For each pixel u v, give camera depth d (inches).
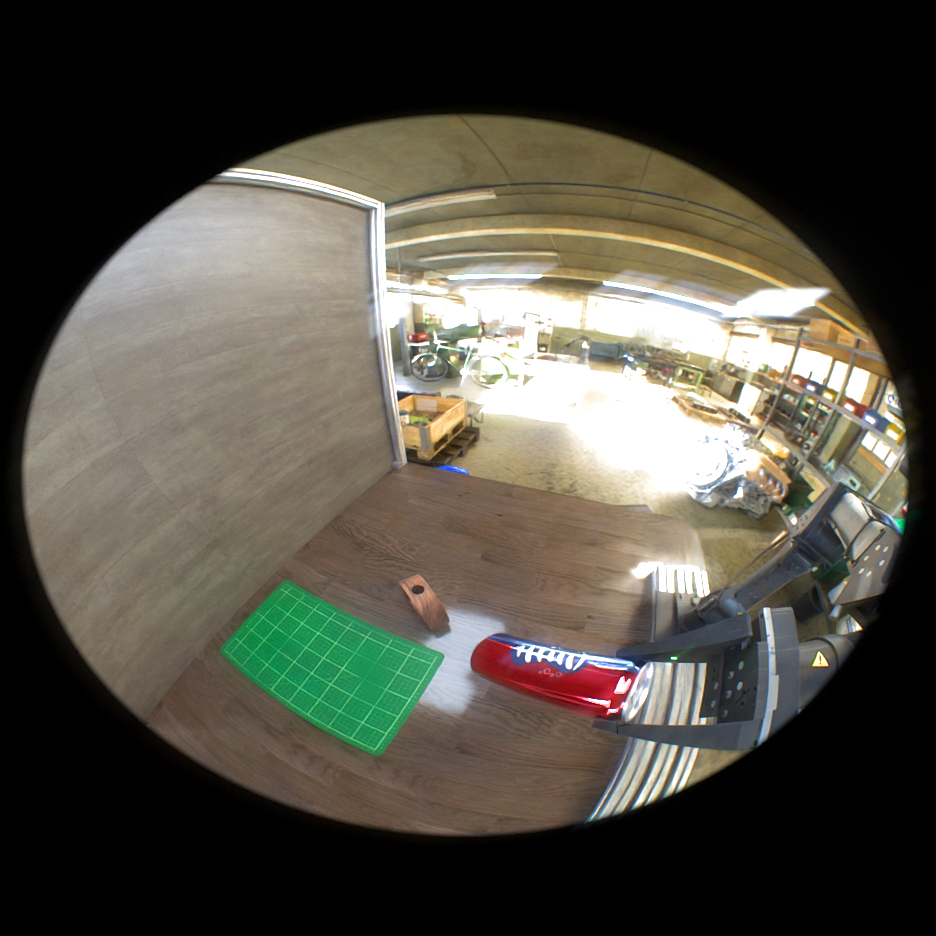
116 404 7.14
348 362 25.15
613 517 30.56
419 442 80.08
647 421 133.01
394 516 31.14
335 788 4.99
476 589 22.78
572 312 300.70
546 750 9.20
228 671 12.32
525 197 58.92
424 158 28.84
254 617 17.87
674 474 86.54
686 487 79.34
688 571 20.84
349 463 30.82
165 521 11.90
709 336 238.25
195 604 13.82
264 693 11.59
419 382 190.76
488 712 12.63
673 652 4.21
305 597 20.78
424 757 8.96
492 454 97.41
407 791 5.85
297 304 16.46
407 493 34.92
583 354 128.69
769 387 161.08
